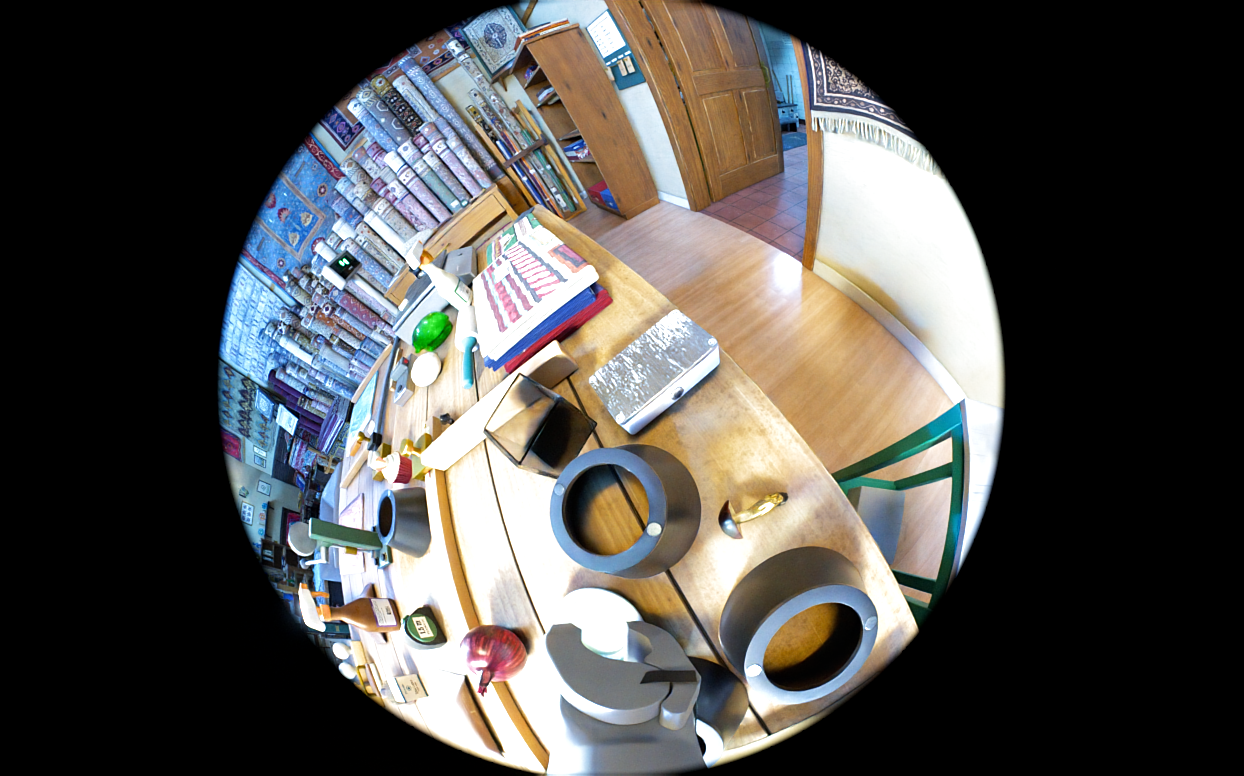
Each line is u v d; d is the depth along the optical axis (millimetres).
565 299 340
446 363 532
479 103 1355
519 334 340
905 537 455
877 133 269
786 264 1218
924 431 232
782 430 214
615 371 262
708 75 860
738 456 222
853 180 532
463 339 455
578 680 69
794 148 1837
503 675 143
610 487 259
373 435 559
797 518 173
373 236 1410
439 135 1216
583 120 1269
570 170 2478
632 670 78
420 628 207
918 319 594
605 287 409
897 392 695
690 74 849
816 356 949
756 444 219
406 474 402
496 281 426
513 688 166
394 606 301
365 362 1971
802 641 113
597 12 466
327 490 1024
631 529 230
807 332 1012
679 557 195
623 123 1372
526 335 355
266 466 2251
